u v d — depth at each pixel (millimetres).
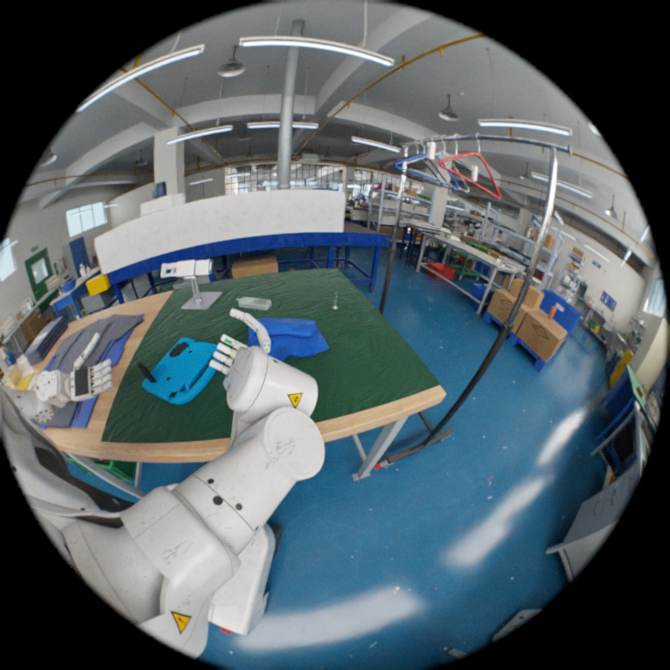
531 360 1850
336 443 1172
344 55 1028
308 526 772
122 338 556
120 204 4687
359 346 611
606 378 1439
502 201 7444
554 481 680
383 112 3089
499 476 885
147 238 1445
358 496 913
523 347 2065
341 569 586
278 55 954
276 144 6648
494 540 549
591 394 1252
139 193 4923
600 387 1307
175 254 1690
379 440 705
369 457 816
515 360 1841
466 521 709
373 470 1036
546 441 984
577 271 2412
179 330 625
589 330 3211
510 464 932
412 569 548
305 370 525
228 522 96
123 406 355
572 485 555
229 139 4937
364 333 663
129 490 511
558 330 1558
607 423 783
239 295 836
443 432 1088
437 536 678
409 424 1281
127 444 285
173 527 67
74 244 2701
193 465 935
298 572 562
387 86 1851
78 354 439
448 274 3677
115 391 383
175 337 594
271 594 440
